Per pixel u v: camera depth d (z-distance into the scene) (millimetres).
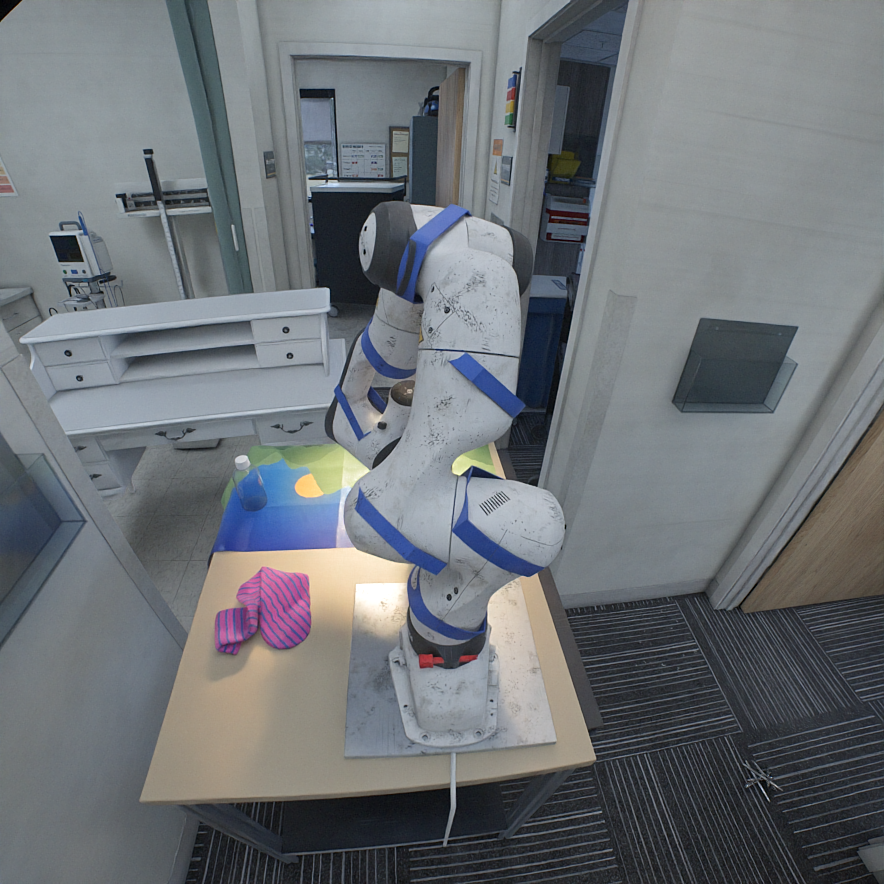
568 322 2361
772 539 1560
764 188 877
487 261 425
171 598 1752
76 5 1667
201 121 1724
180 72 1873
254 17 1735
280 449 1167
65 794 690
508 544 466
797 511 1466
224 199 1963
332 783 568
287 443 1690
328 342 1912
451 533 497
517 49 1649
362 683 681
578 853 1137
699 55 714
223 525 945
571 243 2865
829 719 1445
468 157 2299
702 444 1351
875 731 1407
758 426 1332
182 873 1017
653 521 1559
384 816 1030
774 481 1514
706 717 1467
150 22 1743
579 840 1165
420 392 462
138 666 960
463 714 598
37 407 693
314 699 666
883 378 1125
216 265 2498
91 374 1579
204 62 1626
